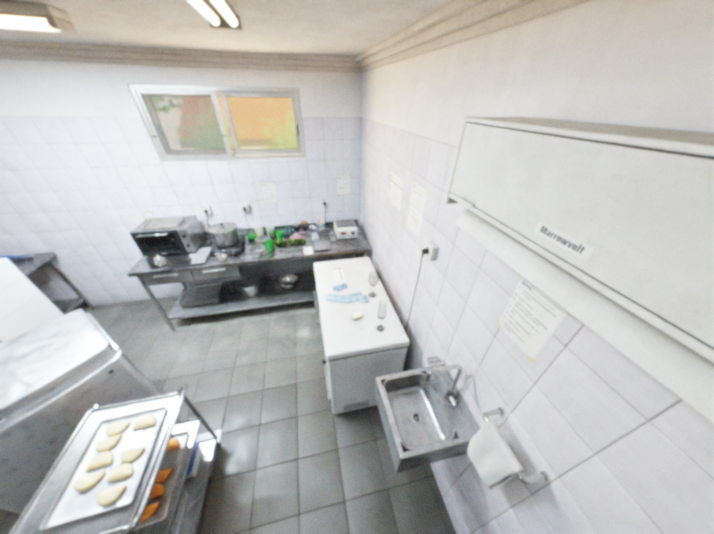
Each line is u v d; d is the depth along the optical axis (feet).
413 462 3.896
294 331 9.150
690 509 1.638
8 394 4.022
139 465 3.770
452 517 5.064
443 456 4.060
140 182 8.031
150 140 7.466
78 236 8.571
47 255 8.433
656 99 1.570
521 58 2.420
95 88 6.618
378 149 6.883
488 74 2.834
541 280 1.946
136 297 10.365
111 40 5.428
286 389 7.348
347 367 5.486
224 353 8.352
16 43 5.767
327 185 9.348
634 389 1.840
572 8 1.960
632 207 1.229
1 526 5.057
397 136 5.502
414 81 4.507
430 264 4.685
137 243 7.735
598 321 1.593
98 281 9.631
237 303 9.411
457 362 4.162
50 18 3.299
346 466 5.845
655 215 1.154
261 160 8.393
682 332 1.118
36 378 4.243
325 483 5.589
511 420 3.098
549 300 2.404
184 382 7.509
